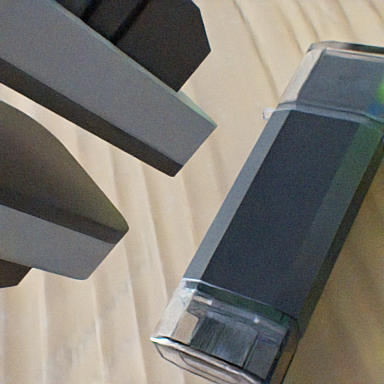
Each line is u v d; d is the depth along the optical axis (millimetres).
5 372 121
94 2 58
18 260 66
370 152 117
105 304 123
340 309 111
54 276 129
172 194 133
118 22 60
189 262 123
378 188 122
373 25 144
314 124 122
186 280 112
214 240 114
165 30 63
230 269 109
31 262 67
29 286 129
